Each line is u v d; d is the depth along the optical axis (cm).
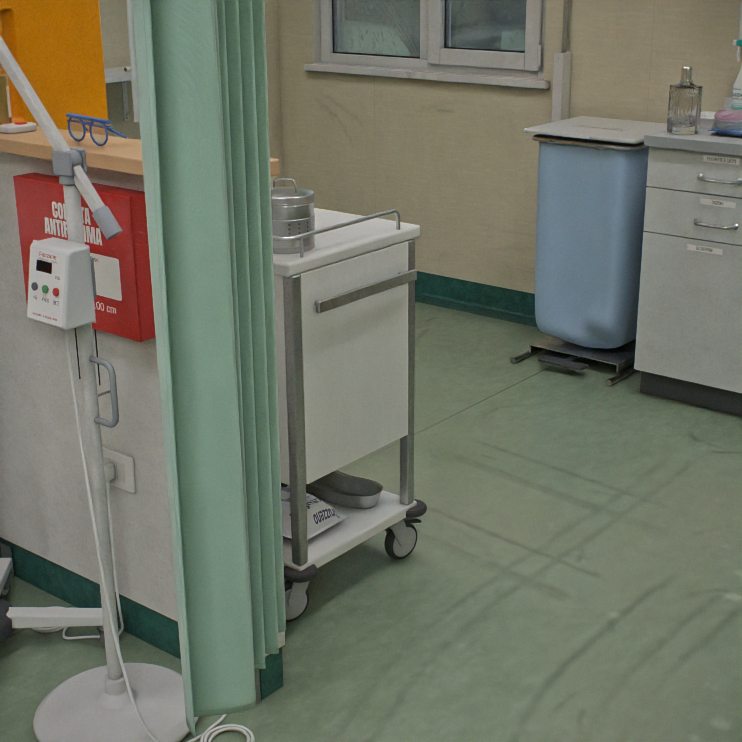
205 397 188.6
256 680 253.8
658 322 408.9
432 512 339.4
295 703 255.2
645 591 297.6
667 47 443.6
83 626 284.5
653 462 370.4
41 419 279.7
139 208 233.7
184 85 173.9
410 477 303.7
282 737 244.4
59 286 212.3
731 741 242.0
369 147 543.0
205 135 176.4
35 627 270.1
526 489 353.1
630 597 295.0
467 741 242.7
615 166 417.8
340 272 266.1
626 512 338.5
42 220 250.5
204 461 191.8
